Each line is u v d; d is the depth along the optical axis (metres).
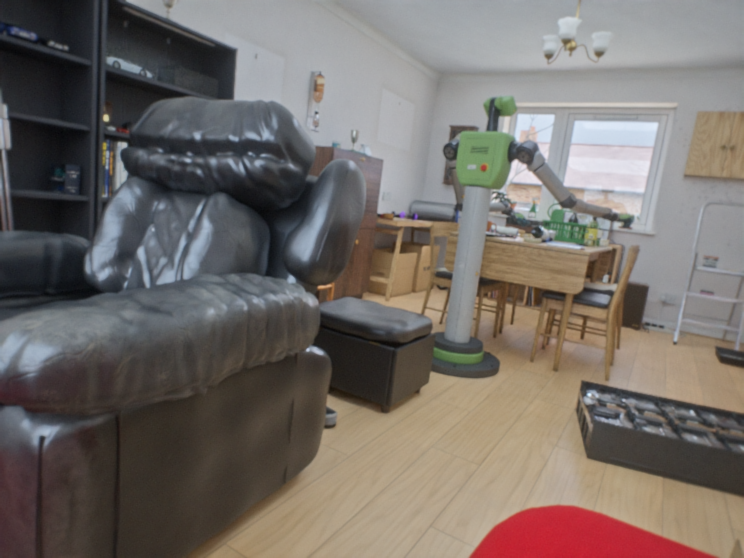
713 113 4.328
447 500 1.534
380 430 1.949
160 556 1.015
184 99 1.566
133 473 0.919
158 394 0.876
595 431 1.891
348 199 1.501
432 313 4.205
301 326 1.249
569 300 2.903
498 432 2.055
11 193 2.031
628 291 4.534
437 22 4.068
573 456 1.921
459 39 4.411
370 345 2.085
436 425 2.052
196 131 1.468
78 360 0.746
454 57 4.949
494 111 2.706
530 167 2.619
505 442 1.972
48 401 0.734
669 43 3.934
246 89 3.325
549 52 3.414
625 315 4.565
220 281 1.149
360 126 4.550
